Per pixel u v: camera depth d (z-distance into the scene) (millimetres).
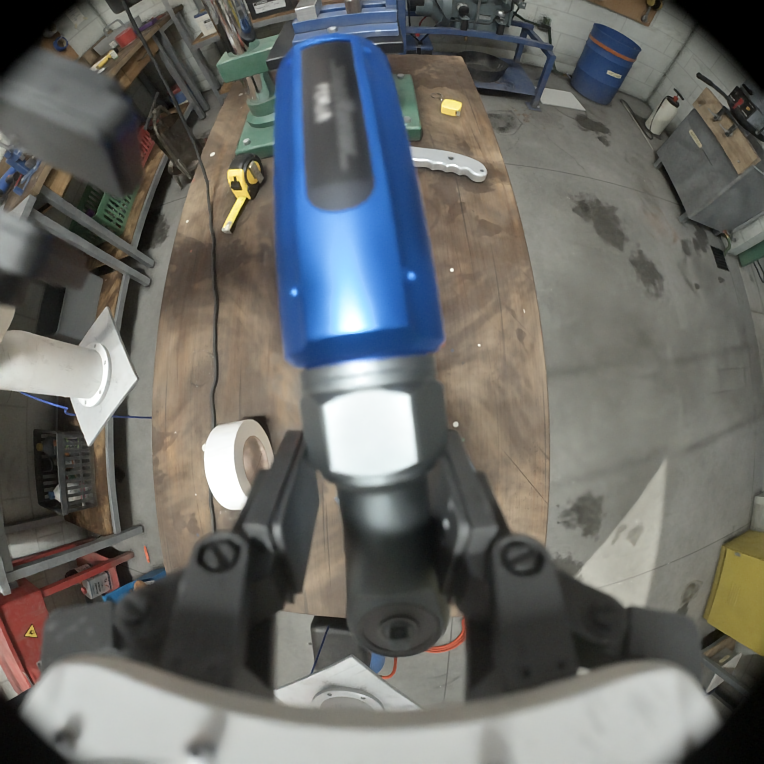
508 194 424
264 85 358
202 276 446
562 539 1137
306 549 77
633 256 1247
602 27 840
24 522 839
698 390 1139
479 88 1444
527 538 53
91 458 1115
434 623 76
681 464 1109
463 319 407
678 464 1111
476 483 66
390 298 60
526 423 385
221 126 495
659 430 1145
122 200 1201
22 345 256
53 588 686
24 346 259
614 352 1207
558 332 1239
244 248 445
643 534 1092
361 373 65
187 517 404
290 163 62
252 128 442
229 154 478
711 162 790
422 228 69
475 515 57
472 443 388
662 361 1178
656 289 1218
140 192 1301
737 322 1141
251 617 51
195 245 455
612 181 1304
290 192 63
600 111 1377
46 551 921
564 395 1208
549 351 1234
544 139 1363
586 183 1312
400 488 71
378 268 59
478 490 64
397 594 70
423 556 74
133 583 1080
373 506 71
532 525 369
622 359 1200
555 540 1140
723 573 901
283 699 348
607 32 864
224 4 180
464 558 57
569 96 1393
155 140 1031
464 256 416
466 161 414
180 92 1412
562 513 1152
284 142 64
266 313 428
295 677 1137
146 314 1408
